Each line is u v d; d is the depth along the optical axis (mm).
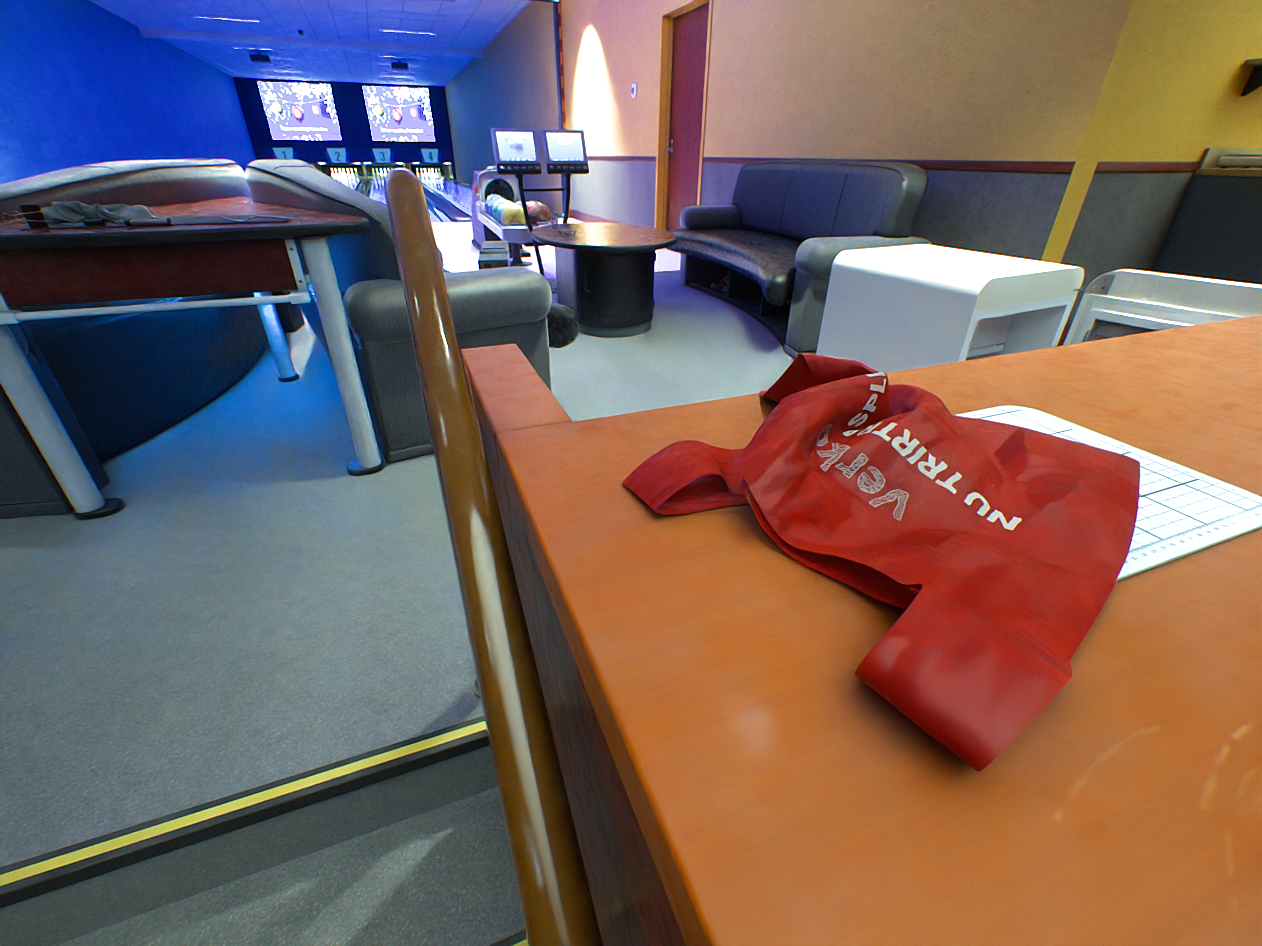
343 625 1279
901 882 200
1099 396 608
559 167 3986
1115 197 2741
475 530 429
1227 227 2785
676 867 208
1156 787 231
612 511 408
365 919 926
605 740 318
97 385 1826
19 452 1552
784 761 240
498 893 959
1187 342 787
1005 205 2790
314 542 1551
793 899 196
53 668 1169
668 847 213
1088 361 712
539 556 394
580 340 3243
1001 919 191
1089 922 190
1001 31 2665
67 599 1349
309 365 2840
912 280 1361
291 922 922
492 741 371
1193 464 474
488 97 14079
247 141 19451
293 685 1134
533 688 386
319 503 1723
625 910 356
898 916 191
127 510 1685
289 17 10620
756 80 4385
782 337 3175
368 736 1036
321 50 14035
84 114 8659
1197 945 185
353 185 18457
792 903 195
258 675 1155
